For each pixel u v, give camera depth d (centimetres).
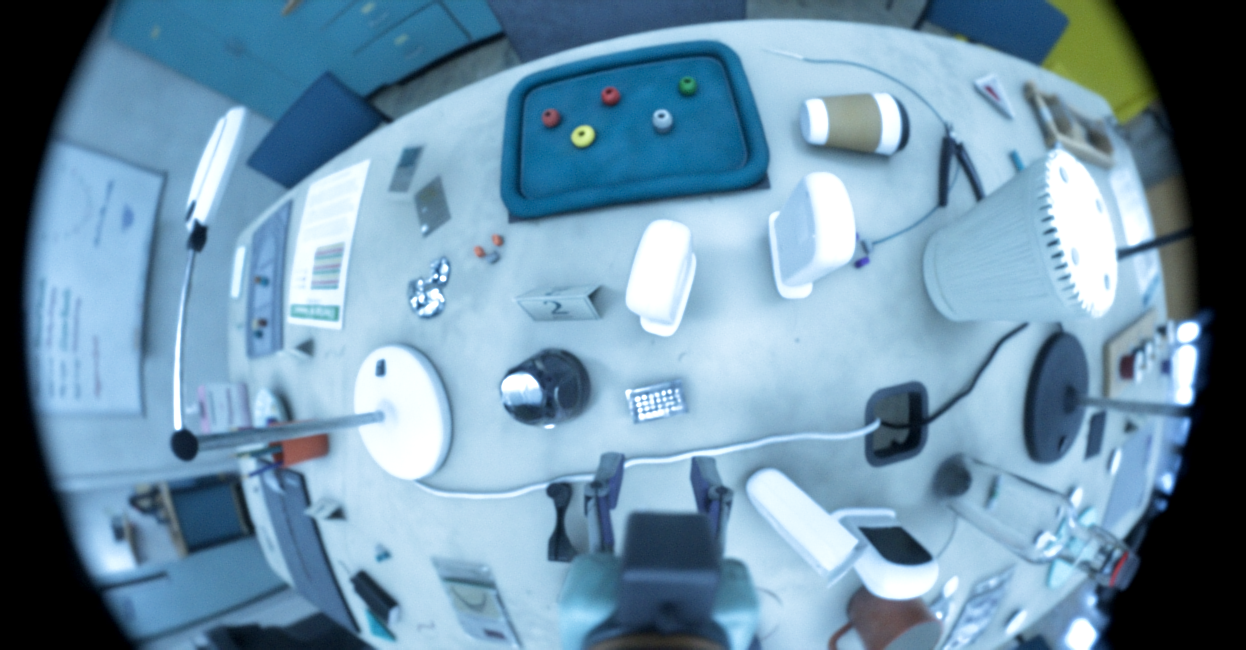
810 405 27.5
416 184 40.8
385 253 40.9
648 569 5.8
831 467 26.2
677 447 29.9
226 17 51.5
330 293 43.3
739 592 6.7
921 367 24.9
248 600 74.4
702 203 31.7
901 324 25.9
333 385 41.6
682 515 7.7
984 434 21.5
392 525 36.8
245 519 170.5
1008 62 21.3
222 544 116.3
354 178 44.9
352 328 41.3
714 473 15.4
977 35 30.0
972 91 24.0
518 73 39.1
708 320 30.5
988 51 22.6
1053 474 16.1
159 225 68.4
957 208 24.8
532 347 34.2
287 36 84.6
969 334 23.5
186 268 14.0
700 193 30.7
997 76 22.4
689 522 7.4
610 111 34.2
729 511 13.1
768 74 31.3
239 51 73.7
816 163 29.4
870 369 26.3
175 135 67.7
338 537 39.8
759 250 30.0
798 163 29.8
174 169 72.5
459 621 32.4
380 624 35.7
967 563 18.9
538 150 35.7
